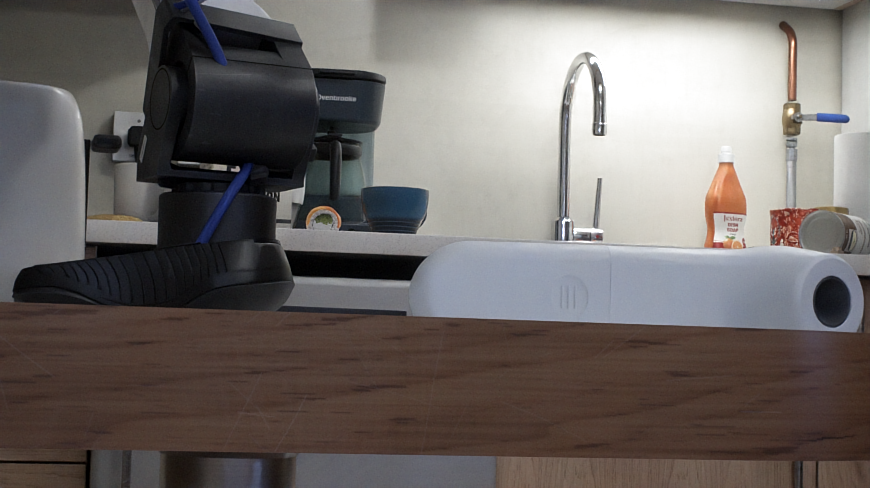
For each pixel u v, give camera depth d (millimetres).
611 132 2891
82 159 1178
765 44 2966
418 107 2818
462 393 437
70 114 1167
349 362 431
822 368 463
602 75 2620
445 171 2820
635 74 2908
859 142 2649
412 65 2821
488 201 2833
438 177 2817
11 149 1137
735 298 574
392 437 432
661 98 2915
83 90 2697
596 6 2901
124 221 2103
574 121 2877
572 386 444
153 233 2109
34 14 2688
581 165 2874
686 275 576
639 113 2904
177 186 840
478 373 439
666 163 2909
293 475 888
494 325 441
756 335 457
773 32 2971
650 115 2909
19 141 1139
